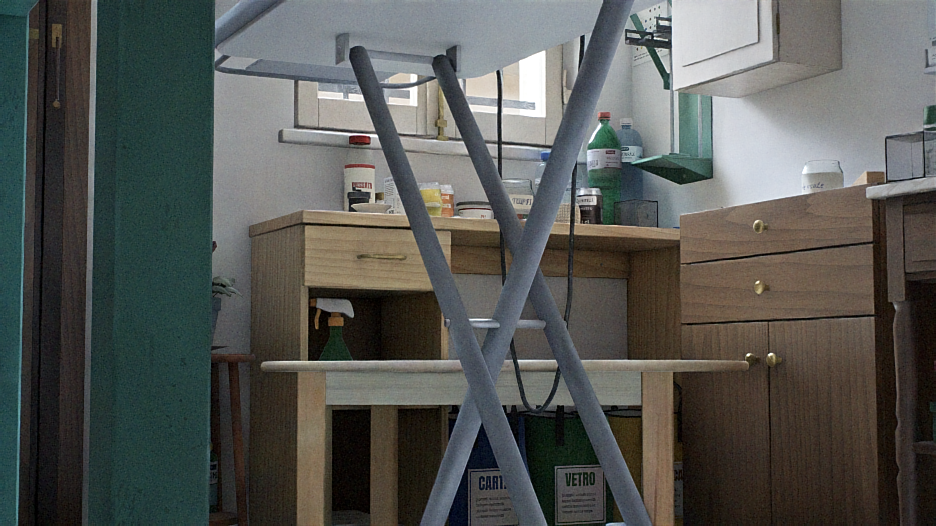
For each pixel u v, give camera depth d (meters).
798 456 2.658
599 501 3.240
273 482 3.061
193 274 0.500
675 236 3.345
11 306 0.816
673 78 3.268
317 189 3.355
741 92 3.278
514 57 1.709
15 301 0.817
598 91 1.230
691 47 3.201
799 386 2.662
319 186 3.358
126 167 0.491
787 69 3.025
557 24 1.543
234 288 3.249
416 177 3.473
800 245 2.672
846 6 3.018
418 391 2.327
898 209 2.385
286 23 1.538
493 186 1.497
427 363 2.192
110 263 0.493
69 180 3.085
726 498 2.855
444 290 1.354
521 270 1.323
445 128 3.567
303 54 1.692
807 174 2.937
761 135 3.268
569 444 3.223
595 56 1.211
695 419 2.960
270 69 1.839
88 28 3.125
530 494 1.204
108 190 0.499
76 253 3.081
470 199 3.535
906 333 2.369
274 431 3.066
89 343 3.094
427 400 2.323
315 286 2.946
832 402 2.577
